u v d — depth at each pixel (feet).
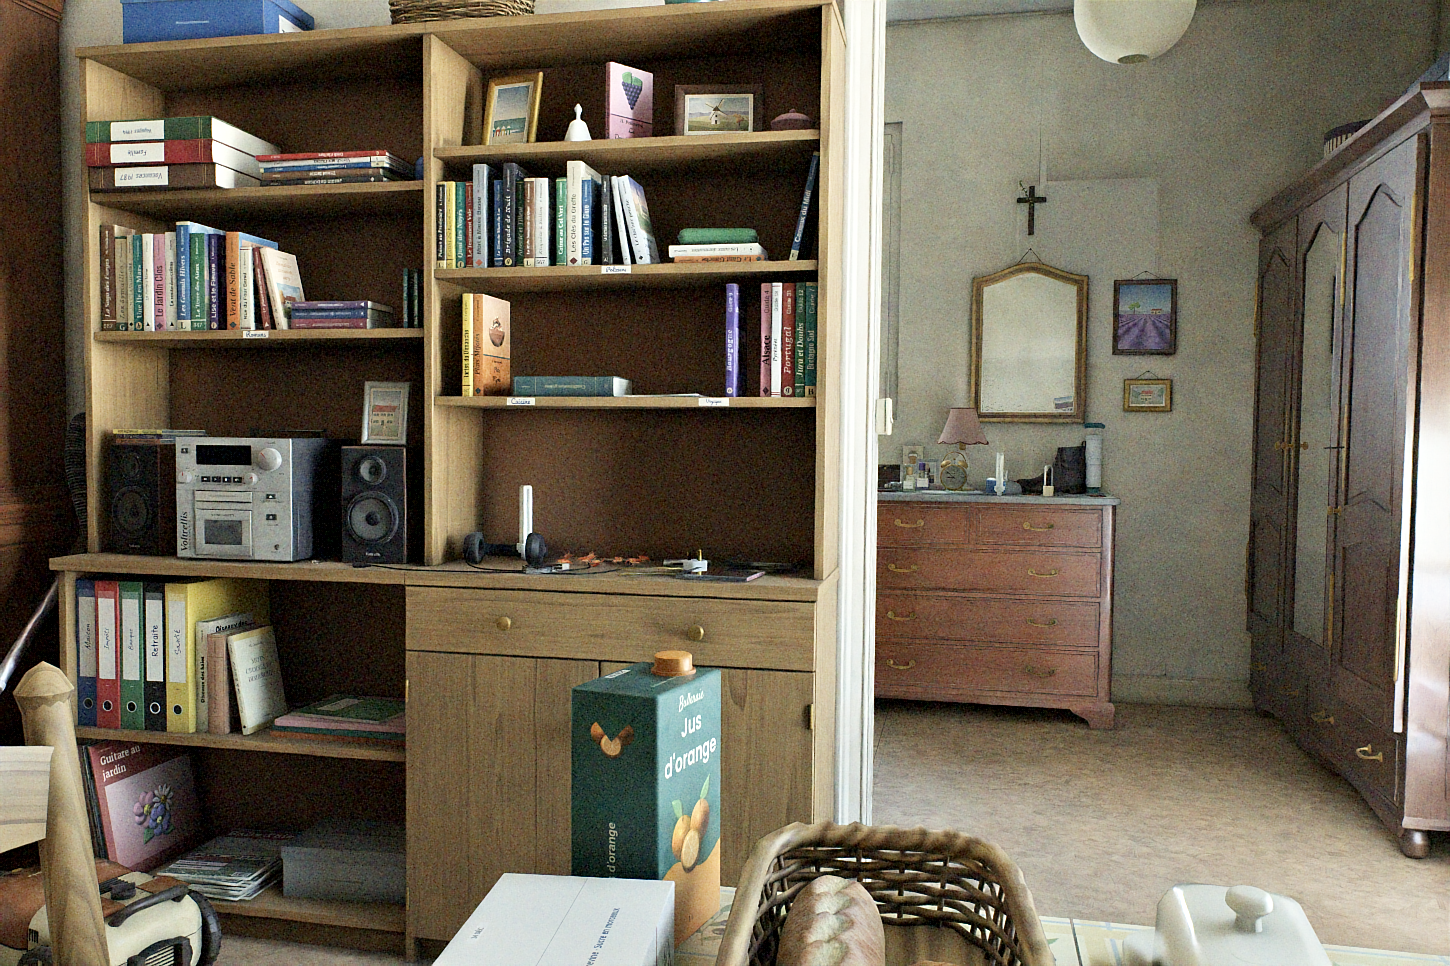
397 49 7.791
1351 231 10.870
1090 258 15.061
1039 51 15.083
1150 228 14.884
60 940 2.192
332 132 8.534
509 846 7.244
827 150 6.948
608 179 7.327
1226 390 14.772
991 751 12.713
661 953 2.059
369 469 7.697
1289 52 14.436
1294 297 12.759
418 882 7.394
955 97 15.342
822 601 7.049
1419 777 9.463
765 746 6.853
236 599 8.355
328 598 8.716
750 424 7.945
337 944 7.724
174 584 7.851
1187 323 14.838
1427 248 9.276
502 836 7.252
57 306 9.055
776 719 6.831
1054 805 10.864
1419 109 9.340
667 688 2.310
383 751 7.485
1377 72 14.231
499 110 7.844
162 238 8.054
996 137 15.250
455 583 7.240
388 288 8.492
